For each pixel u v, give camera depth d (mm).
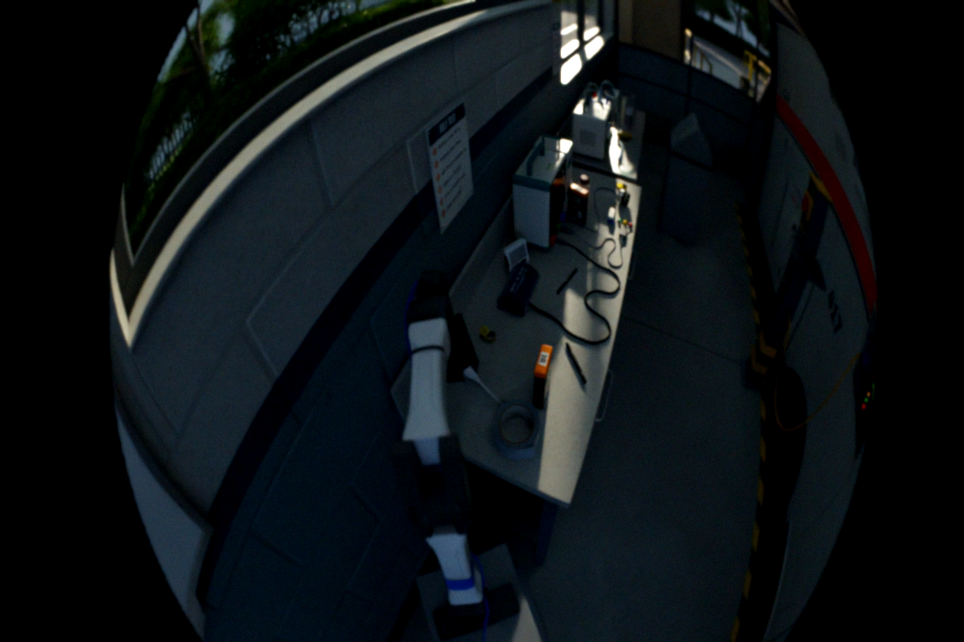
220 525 359
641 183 3089
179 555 223
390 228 701
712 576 1147
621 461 1617
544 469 770
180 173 2278
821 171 1152
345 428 688
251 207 377
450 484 425
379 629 977
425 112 703
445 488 426
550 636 1164
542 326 1013
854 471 417
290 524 544
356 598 813
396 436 897
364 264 651
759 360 1606
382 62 517
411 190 735
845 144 600
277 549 507
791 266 1234
